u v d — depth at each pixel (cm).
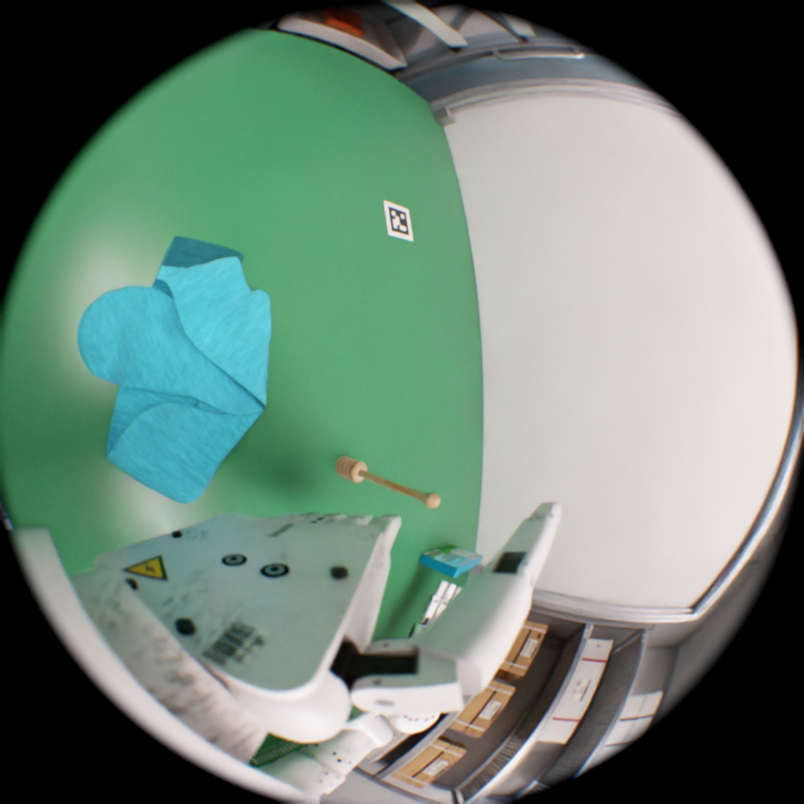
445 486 44.4
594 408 38.8
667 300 22.8
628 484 36.4
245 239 14.4
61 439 5.1
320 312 21.2
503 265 41.2
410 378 32.5
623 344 31.7
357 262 23.4
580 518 45.4
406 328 30.8
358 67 12.3
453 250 38.2
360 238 23.1
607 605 41.0
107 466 8.5
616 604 39.5
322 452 23.3
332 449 24.2
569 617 75.5
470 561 41.6
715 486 19.5
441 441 40.9
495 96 20.1
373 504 29.8
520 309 42.5
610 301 30.9
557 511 10.5
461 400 44.9
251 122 9.4
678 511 27.4
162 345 10.7
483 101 22.5
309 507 22.6
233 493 16.6
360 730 13.7
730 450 16.4
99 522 7.2
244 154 11.0
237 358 15.0
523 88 14.3
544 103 16.2
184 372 12.3
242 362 15.2
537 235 34.7
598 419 38.7
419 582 42.9
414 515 37.5
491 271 43.1
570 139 19.4
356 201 21.6
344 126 16.9
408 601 40.9
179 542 5.8
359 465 23.6
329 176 18.2
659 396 28.9
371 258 24.8
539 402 46.0
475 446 53.3
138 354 9.3
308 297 20.0
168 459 11.8
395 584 36.2
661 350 26.6
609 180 19.9
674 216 13.9
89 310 6.1
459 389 43.8
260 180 13.3
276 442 19.5
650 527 32.9
